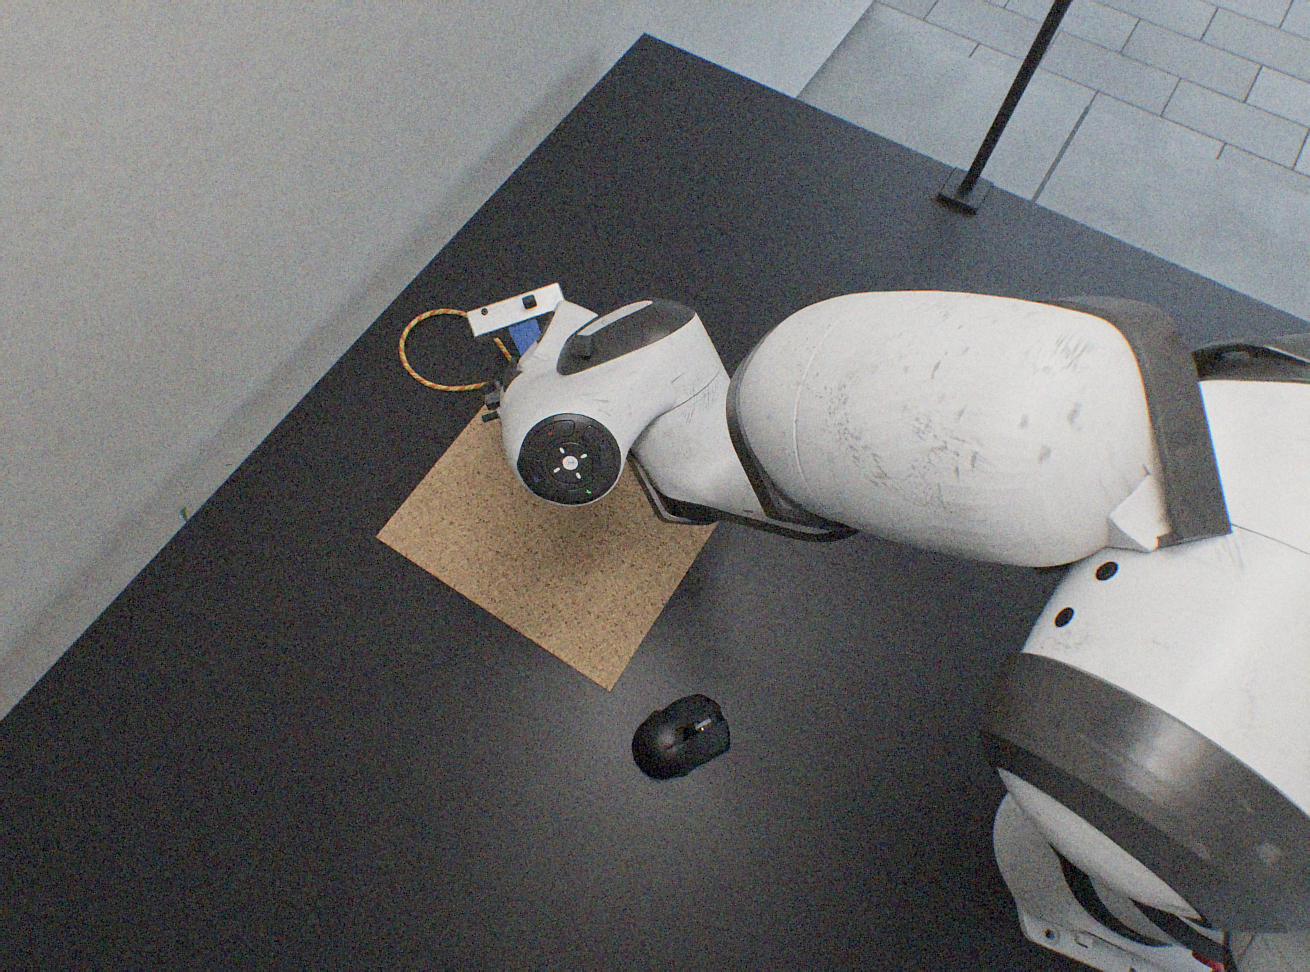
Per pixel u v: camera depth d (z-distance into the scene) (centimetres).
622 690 79.3
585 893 71.9
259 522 86.6
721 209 105.0
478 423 91.2
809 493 32.2
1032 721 23.5
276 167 82.3
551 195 105.9
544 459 48.6
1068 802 22.2
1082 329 23.6
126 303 75.4
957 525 25.4
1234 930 21.8
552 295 67.1
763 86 114.4
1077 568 26.5
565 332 60.4
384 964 69.6
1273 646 20.7
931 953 70.0
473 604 82.9
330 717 78.2
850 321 30.0
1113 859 22.0
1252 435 23.8
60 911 71.2
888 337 27.5
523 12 103.4
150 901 71.6
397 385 93.8
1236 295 99.4
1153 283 100.1
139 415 83.6
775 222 104.1
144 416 84.3
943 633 81.7
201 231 78.5
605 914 71.2
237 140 76.6
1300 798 20.1
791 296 99.2
